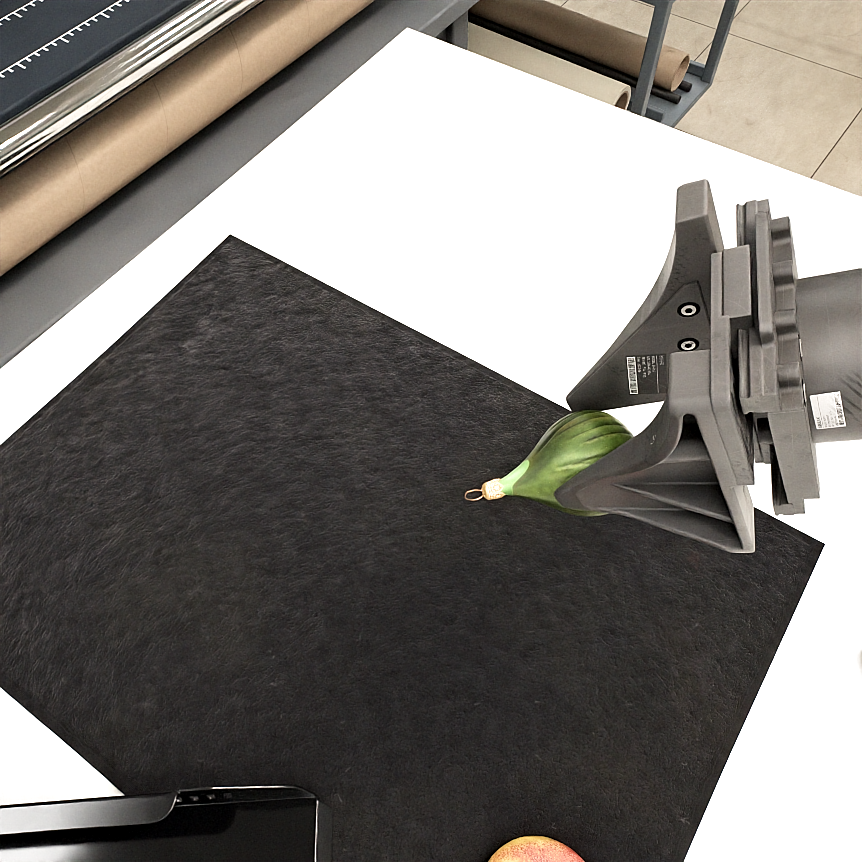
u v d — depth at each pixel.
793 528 0.576
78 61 0.709
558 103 0.855
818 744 0.501
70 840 0.479
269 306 0.708
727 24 1.733
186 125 0.868
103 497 0.608
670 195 0.773
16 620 0.558
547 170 0.799
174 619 0.554
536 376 0.662
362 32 1.092
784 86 2.043
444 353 0.673
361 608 0.553
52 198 0.781
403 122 0.847
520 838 0.450
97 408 0.654
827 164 1.881
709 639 0.534
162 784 0.497
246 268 0.734
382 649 0.537
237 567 0.573
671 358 0.227
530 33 1.922
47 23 0.742
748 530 0.272
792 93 2.027
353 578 0.566
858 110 1.981
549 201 0.775
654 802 0.482
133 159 0.833
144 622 0.554
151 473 0.618
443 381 0.657
